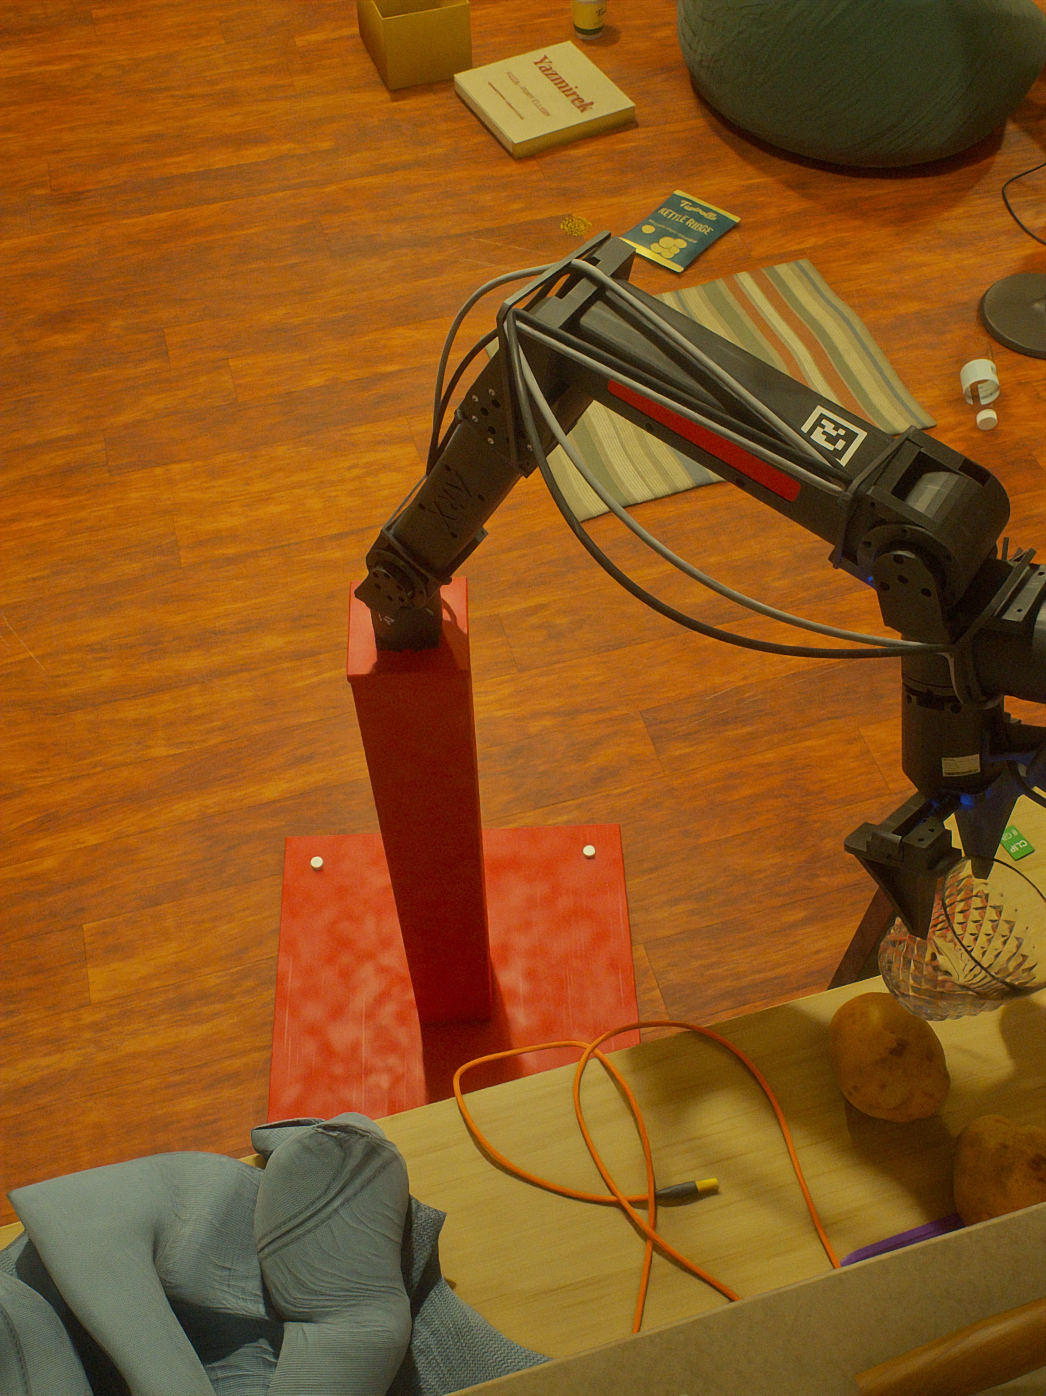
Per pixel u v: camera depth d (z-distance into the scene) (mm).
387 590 1010
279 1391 708
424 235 2767
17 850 1947
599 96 2983
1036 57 2778
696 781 2007
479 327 2601
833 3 2552
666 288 2665
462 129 2985
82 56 3166
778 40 2641
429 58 3044
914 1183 851
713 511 2321
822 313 2603
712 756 2032
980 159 2908
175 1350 737
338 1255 741
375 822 1970
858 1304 398
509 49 3172
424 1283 807
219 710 2086
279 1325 768
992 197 2830
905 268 2697
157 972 1837
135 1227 786
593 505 2317
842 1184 851
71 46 3191
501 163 2910
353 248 2744
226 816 1977
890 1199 846
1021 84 2780
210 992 1820
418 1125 874
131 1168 832
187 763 2031
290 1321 746
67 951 1855
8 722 2076
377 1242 753
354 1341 717
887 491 665
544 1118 877
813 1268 823
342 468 2385
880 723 2065
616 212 2808
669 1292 815
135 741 2054
